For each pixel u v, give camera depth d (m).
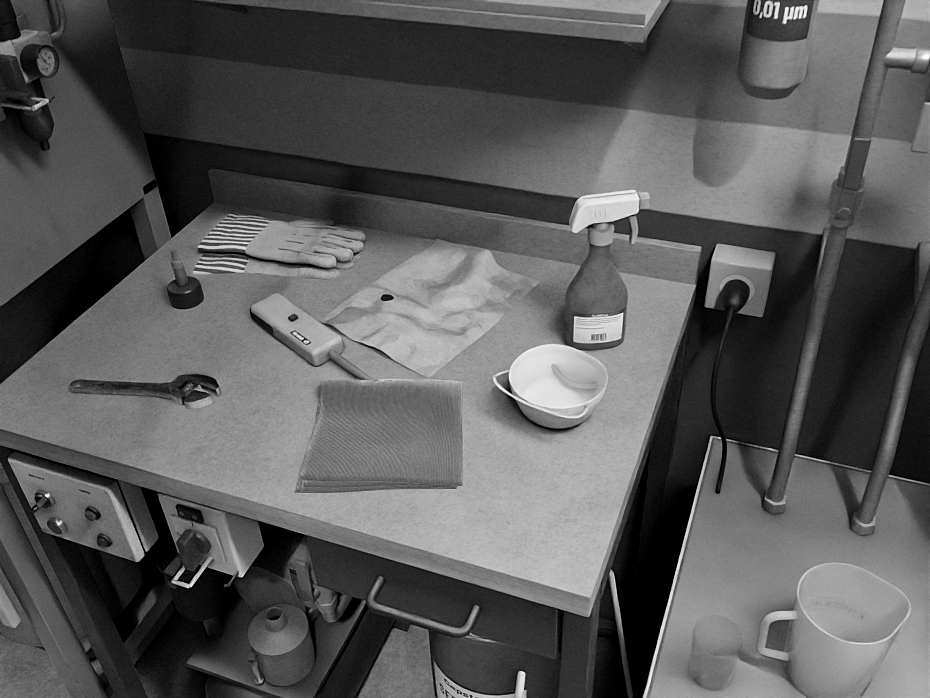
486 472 1.086
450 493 1.063
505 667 1.317
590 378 1.160
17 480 1.290
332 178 1.538
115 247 1.842
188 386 1.213
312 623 1.643
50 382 1.250
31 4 1.239
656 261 1.369
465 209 1.454
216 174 1.586
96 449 1.144
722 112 1.230
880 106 1.152
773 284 1.354
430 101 1.382
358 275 1.425
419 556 1.010
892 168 1.192
